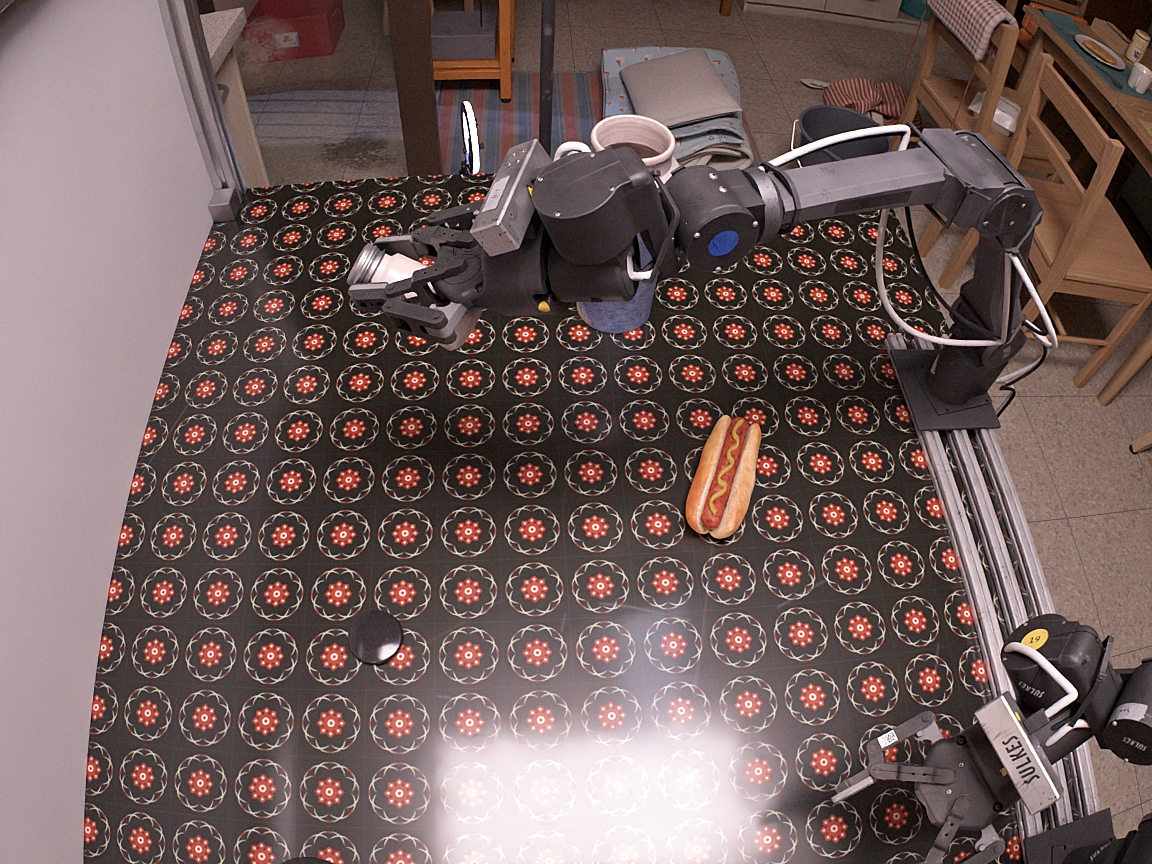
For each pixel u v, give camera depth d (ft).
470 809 2.116
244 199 3.539
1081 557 5.606
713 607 2.534
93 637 2.221
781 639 2.482
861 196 1.715
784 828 2.132
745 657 2.441
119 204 2.455
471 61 8.080
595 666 2.397
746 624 2.506
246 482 2.668
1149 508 5.922
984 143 1.901
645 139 2.653
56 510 2.060
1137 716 1.293
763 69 9.361
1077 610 5.334
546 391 2.983
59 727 1.898
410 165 6.552
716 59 8.300
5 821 1.476
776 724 2.319
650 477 2.799
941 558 2.682
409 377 2.978
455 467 2.768
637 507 2.727
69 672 2.025
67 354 2.149
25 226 1.828
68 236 2.104
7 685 1.653
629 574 2.582
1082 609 5.340
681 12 10.178
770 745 2.280
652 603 2.529
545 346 3.107
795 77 9.323
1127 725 1.316
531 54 9.154
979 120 5.999
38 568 1.921
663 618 2.502
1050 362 6.803
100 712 2.130
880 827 2.134
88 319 2.286
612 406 2.963
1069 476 6.056
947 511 2.765
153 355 2.833
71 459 2.174
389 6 5.180
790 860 2.075
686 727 2.302
